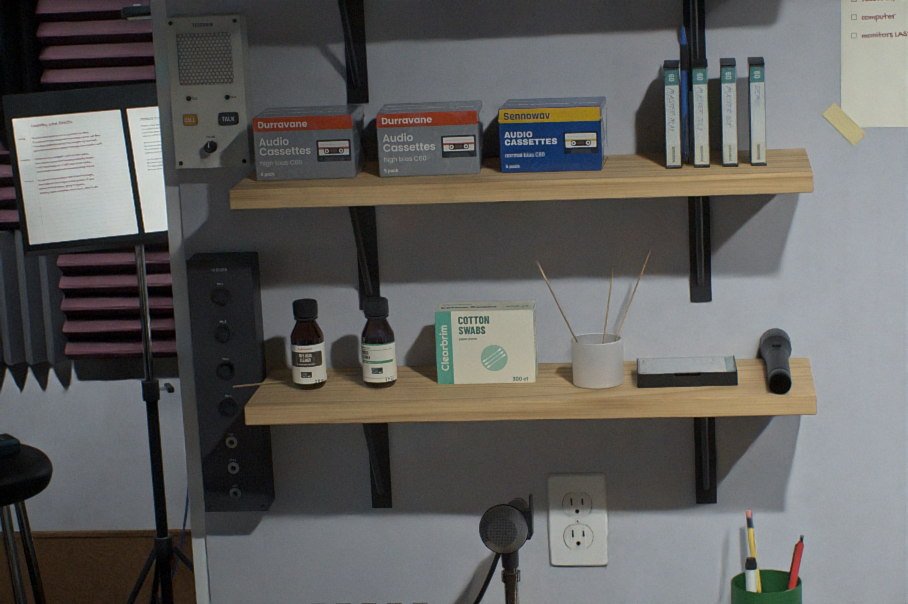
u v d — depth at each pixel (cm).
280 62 250.2
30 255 433.7
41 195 437.7
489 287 253.2
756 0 243.0
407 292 254.4
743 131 246.2
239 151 248.9
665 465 255.6
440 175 239.2
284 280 255.6
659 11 244.4
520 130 237.2
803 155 240.5
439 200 234.3
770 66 244.4
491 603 261.5
